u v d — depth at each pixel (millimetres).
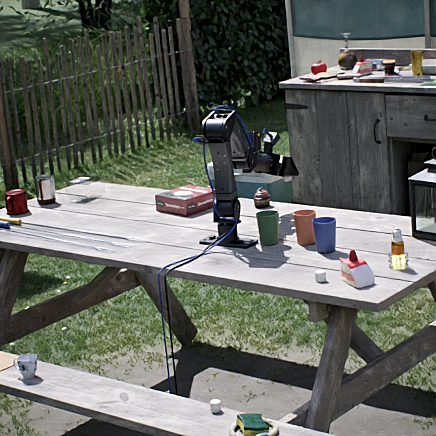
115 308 5678
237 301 5641
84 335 5357
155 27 9335
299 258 3689
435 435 4128
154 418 3372
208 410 3393
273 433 3184
